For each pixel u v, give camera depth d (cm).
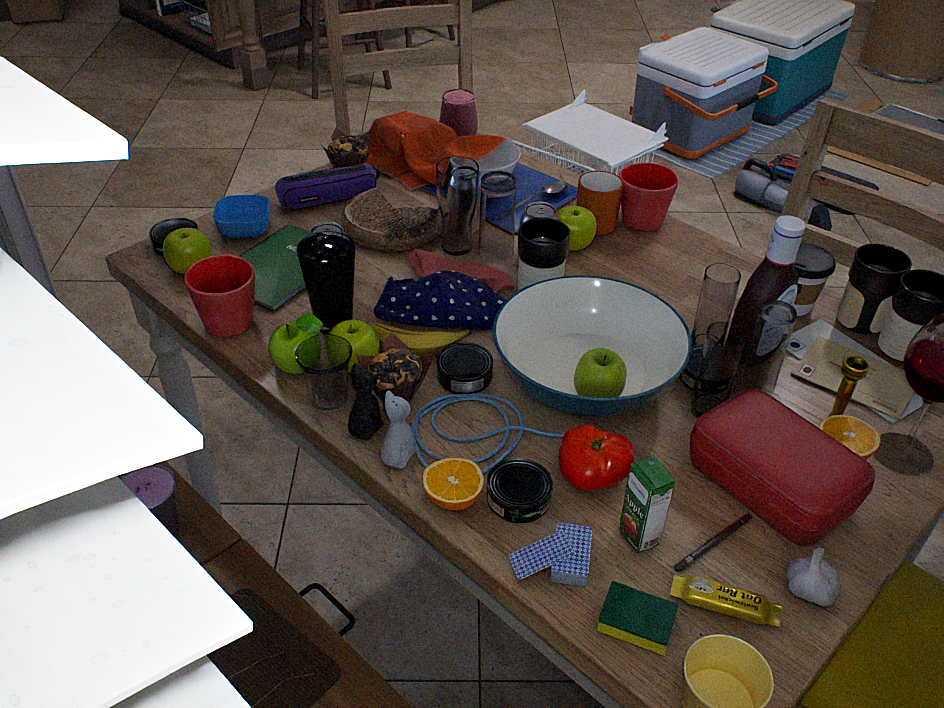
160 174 334.7
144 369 248.9
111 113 374.5
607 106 385.8
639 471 103.4
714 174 338.8
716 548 109.7
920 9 390.3
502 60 424.1
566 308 140.6
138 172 335.7
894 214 165.2
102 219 309.6
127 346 256.6
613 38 447.8
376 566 198.6
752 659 92.5
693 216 316.0
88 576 18.9
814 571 101.3
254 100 386.2
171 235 150.4
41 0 449.8
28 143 10.7
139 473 142.2
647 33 453.8
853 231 309.5
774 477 109.0
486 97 391.5
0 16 461.0
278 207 170.9
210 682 23.5
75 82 398.4
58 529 19.8
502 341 130.6
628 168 165.7
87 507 20.6
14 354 16.1
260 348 138.3
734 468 112.7
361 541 203.9
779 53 352.5
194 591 19.1
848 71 418.8
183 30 418.6
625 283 138.2
